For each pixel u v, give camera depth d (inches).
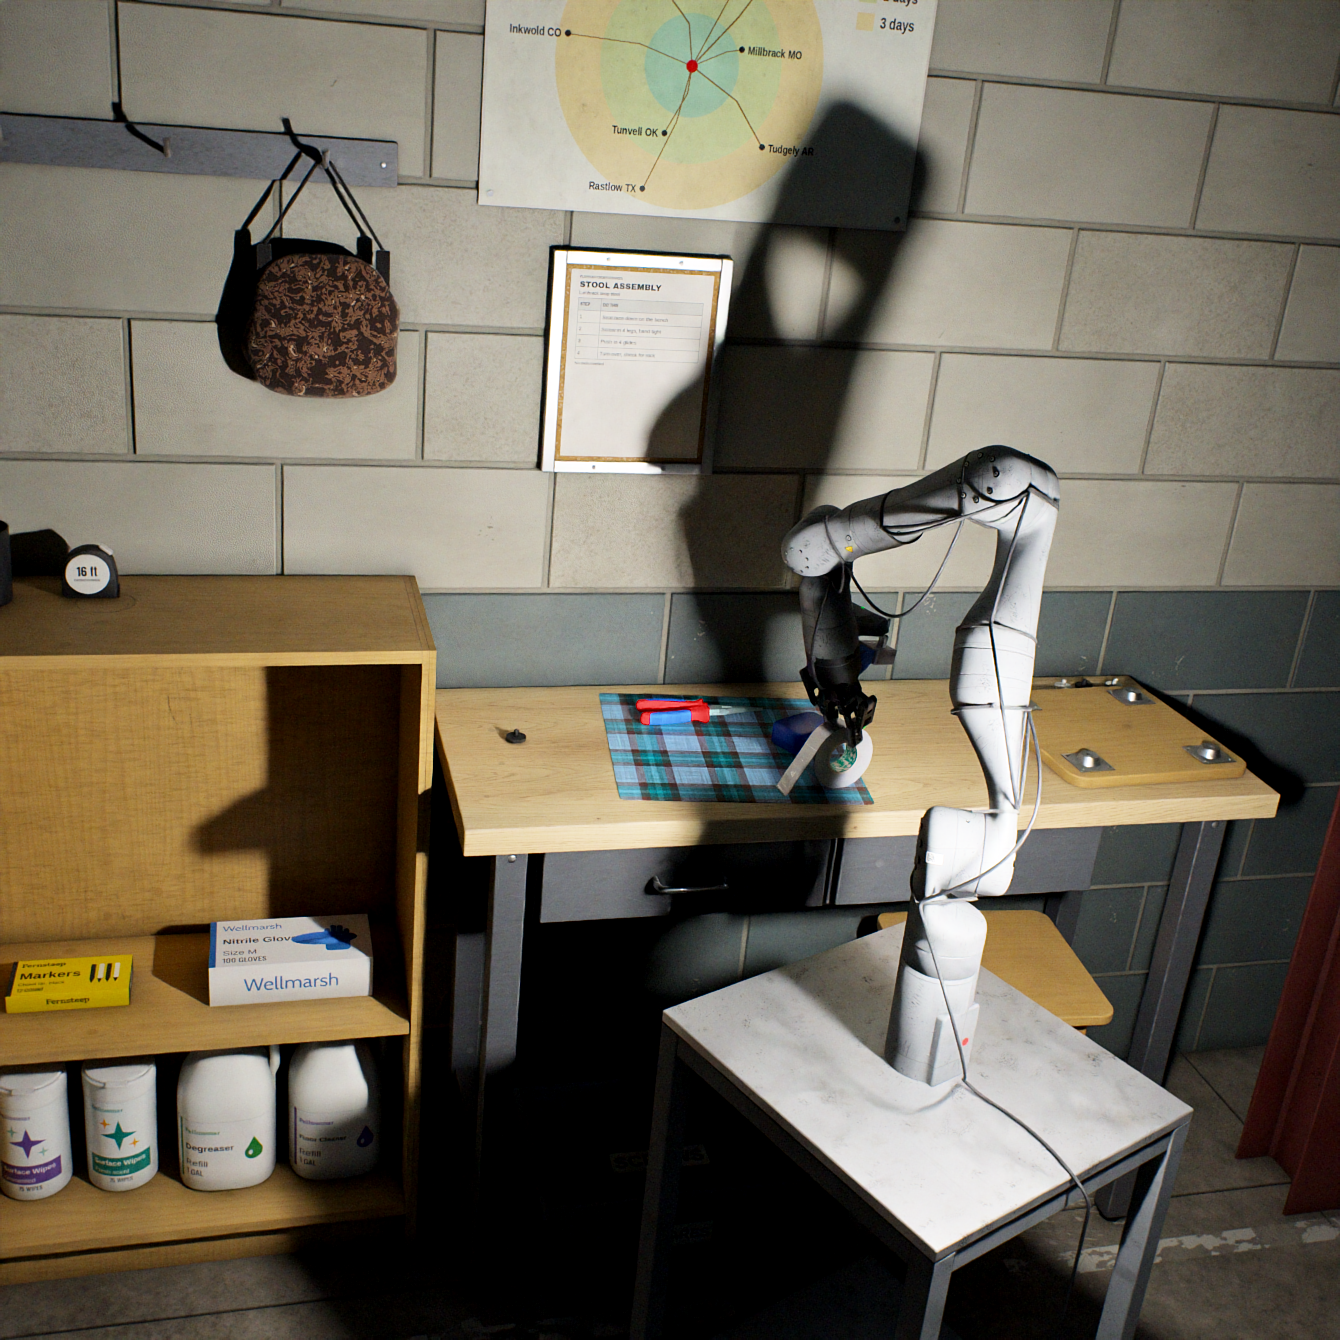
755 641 100.51
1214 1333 97.25
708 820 83.10
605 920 105.99
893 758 92.37
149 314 83.68
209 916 97.71
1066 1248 103.06
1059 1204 66.03
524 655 96.76
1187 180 95.67
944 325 95.33
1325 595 110.69
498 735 90.40
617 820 82.08
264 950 91.82
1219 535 106.42
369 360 84.36
